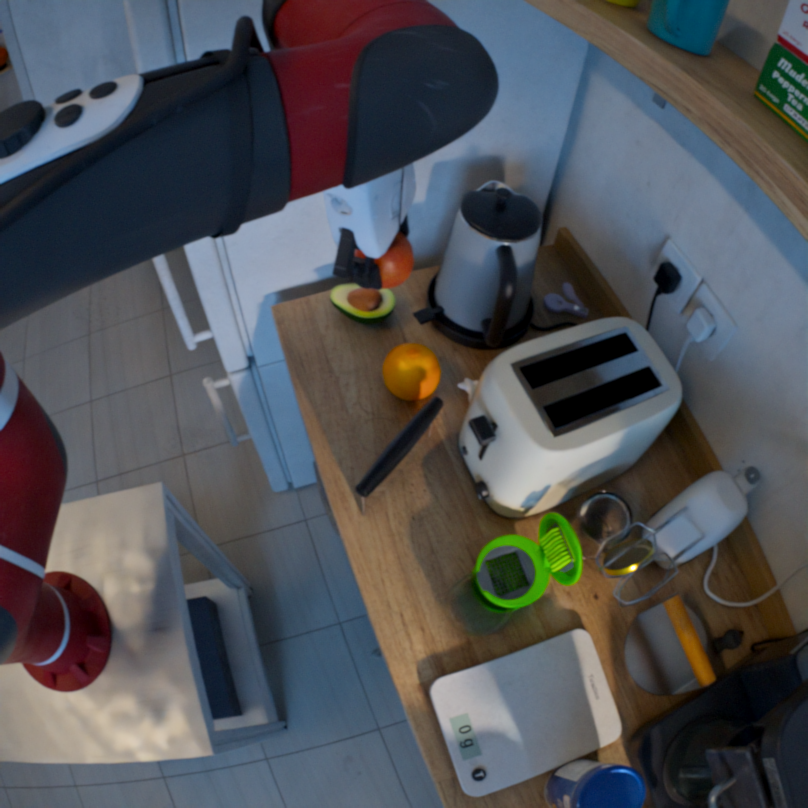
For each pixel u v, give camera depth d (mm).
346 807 1247
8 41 1364
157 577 799
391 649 660
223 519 1651
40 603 608
